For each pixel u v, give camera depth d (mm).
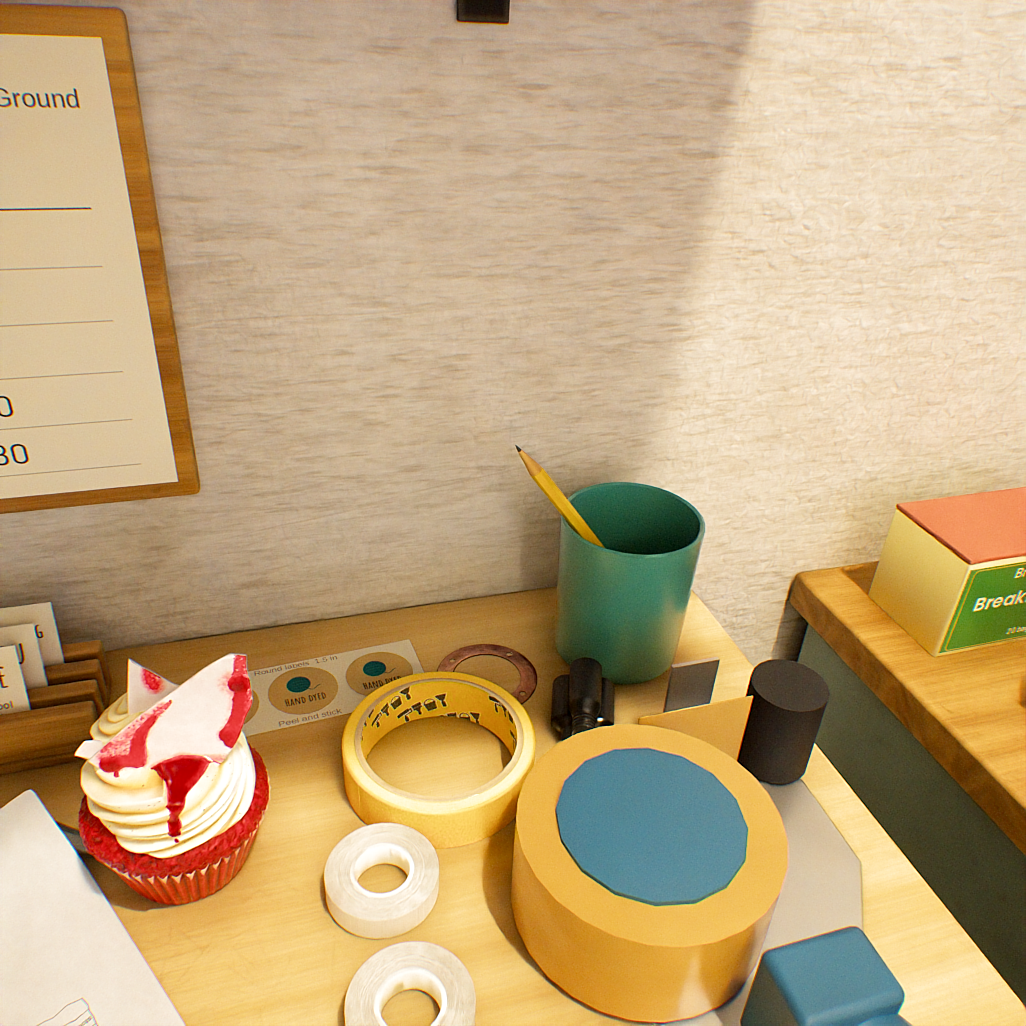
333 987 348
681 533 512
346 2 381
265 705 477
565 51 418
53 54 349
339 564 530
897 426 607
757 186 483
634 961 320
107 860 347
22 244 380
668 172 464
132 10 360
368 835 393
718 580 633
